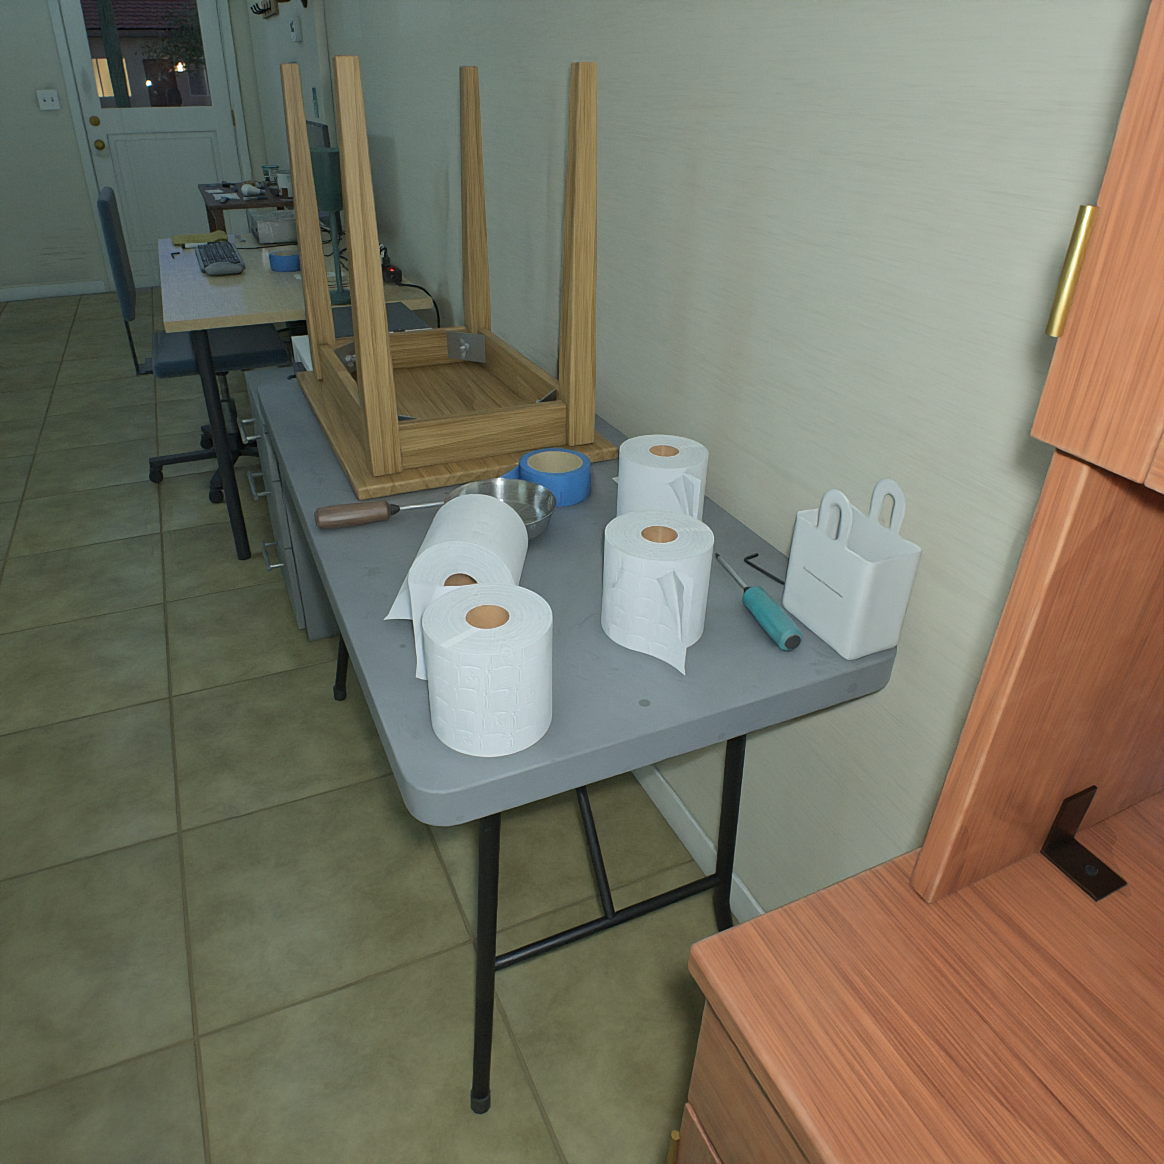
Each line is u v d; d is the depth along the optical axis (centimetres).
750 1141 48.0
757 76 99.6
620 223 137.7
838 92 88.4
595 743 77.6
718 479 126.3
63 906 145.1
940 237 80.5
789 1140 43.5
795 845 126.6
